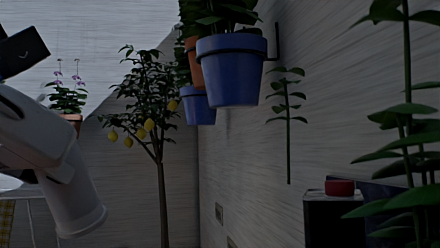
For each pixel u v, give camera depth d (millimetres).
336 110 645
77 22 2717
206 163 2341
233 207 1530
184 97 1536
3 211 2180
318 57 712
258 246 1161
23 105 287
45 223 2583
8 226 2183
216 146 1938
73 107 2514
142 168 2717
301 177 805
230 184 1584
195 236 2745
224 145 1708
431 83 255
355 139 586
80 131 2665
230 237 1604
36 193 2172
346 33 608
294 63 833
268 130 1033
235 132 1464
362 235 414
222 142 1758
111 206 2663
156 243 2696
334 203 421
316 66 721
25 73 2632
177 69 1612
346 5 607
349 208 417
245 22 902
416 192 163
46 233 2579
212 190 2103
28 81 2632
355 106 584
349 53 600
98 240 2633
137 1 2801
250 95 859
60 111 2653
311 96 746
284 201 916
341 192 429
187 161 2775
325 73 684
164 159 2748
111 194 2669
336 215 420
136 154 2718
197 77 1205
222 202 1786
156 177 2729
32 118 289
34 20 2668
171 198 2736
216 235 1985
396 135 487
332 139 661
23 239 2551
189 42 1202
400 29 475
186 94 1515
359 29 570
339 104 634
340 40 628
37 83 2641
